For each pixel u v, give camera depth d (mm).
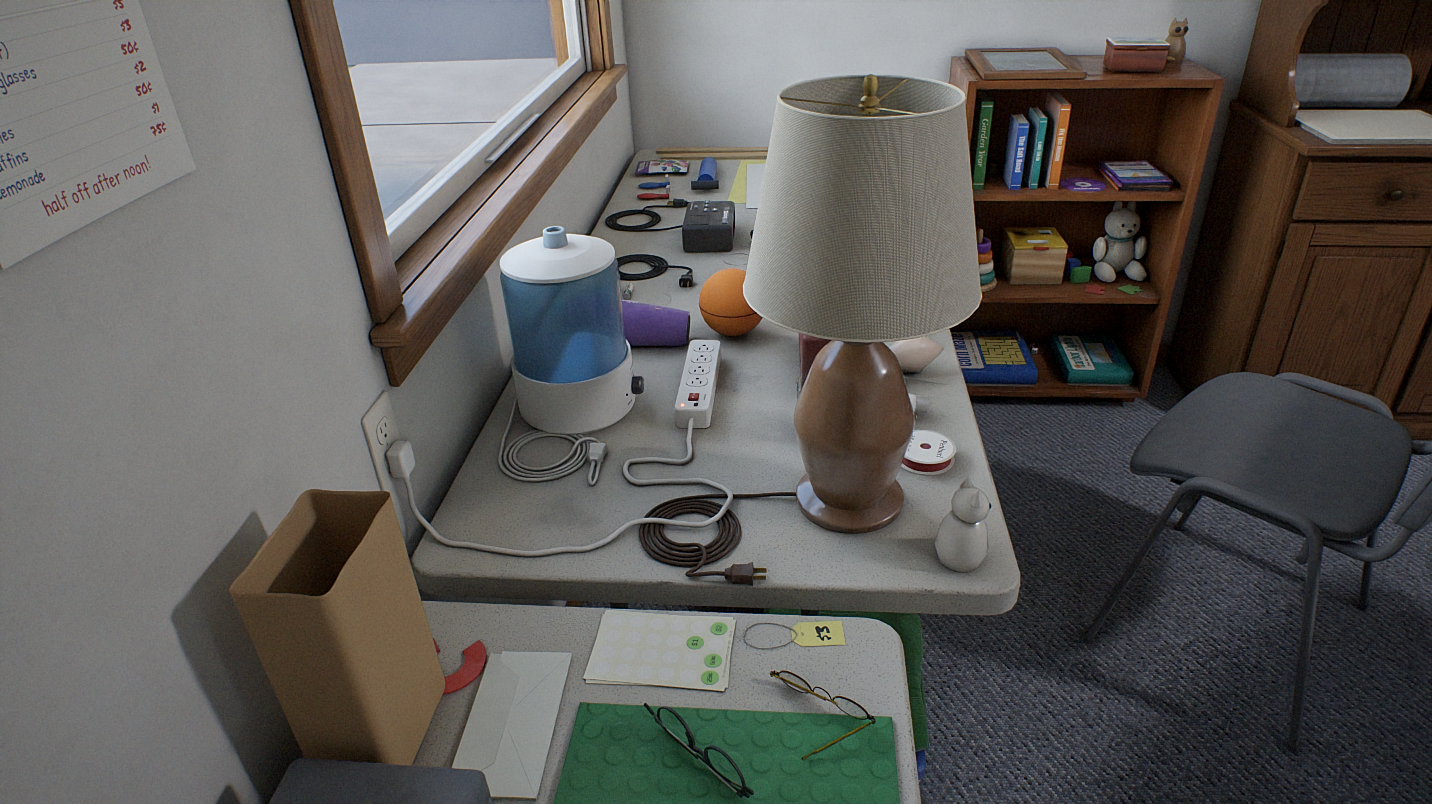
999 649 1914
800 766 843
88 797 635
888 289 894
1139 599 2021
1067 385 2676
